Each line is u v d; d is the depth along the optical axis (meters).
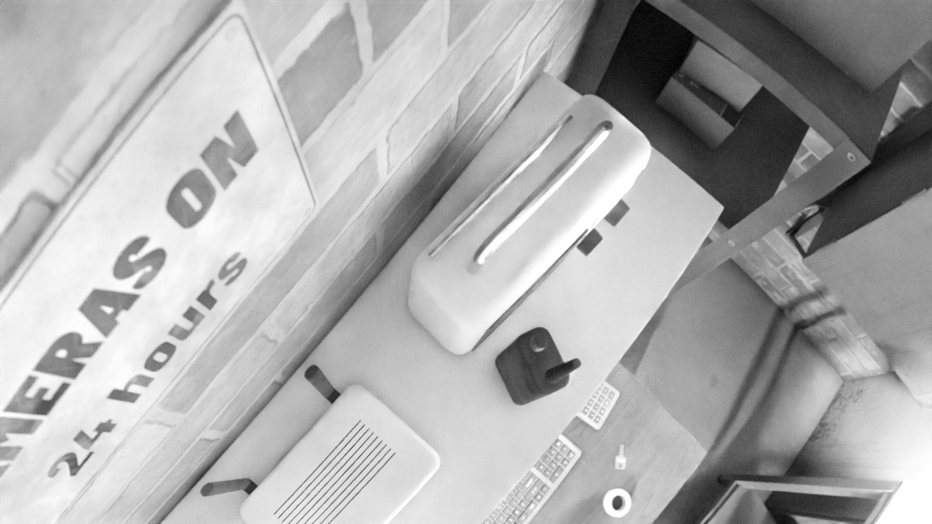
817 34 0.280
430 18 0.267
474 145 0.521
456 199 0.553
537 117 0.509
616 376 1.034
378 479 0.557
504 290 0.407
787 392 1.288
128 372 0.330
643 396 1.006
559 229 0.385
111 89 0.171
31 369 0.256
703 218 0.431
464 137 0.476
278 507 0.599
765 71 0.338
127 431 0.395
